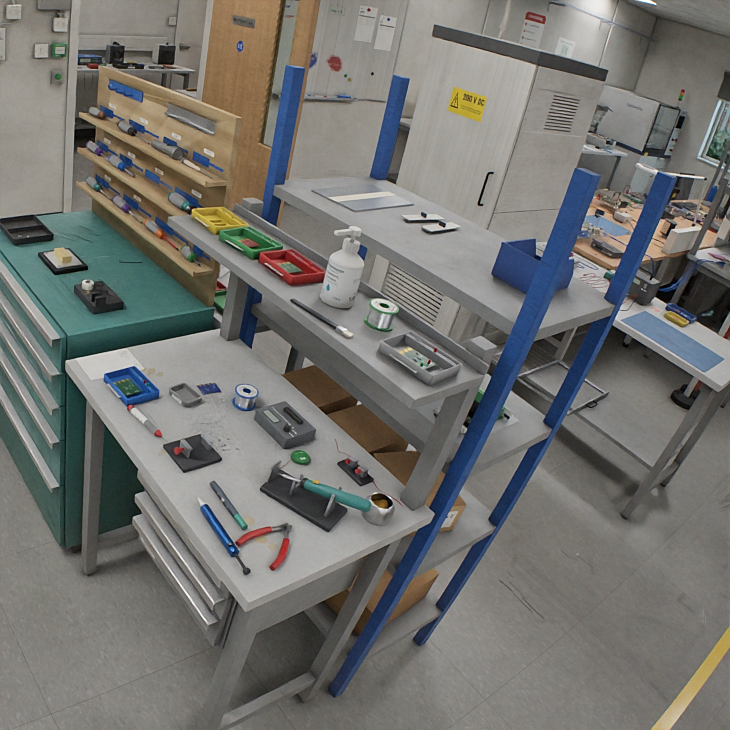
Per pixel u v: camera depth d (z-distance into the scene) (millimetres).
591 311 1169
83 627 1968
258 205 1575
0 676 1798
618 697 1801
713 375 2074
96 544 2051
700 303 4281
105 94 2105
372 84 5182
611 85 6931
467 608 2113
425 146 2950
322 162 5455
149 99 1865
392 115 1632
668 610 2106
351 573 1448
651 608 2115
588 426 3108
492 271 1253
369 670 1900
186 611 2051
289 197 1543
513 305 1140
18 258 2020
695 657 1919
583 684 1849
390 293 3422
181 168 1681
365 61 5005
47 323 1720
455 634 2021
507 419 1426
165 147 1774
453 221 1517
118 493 2124
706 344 2301
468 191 2802
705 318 4634
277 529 1231
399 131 5670
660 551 2371
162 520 1391
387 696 1824
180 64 8370
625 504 2612
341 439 1486
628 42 6616
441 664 1922
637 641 1989
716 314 4543
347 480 1371
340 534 1239
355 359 1091
